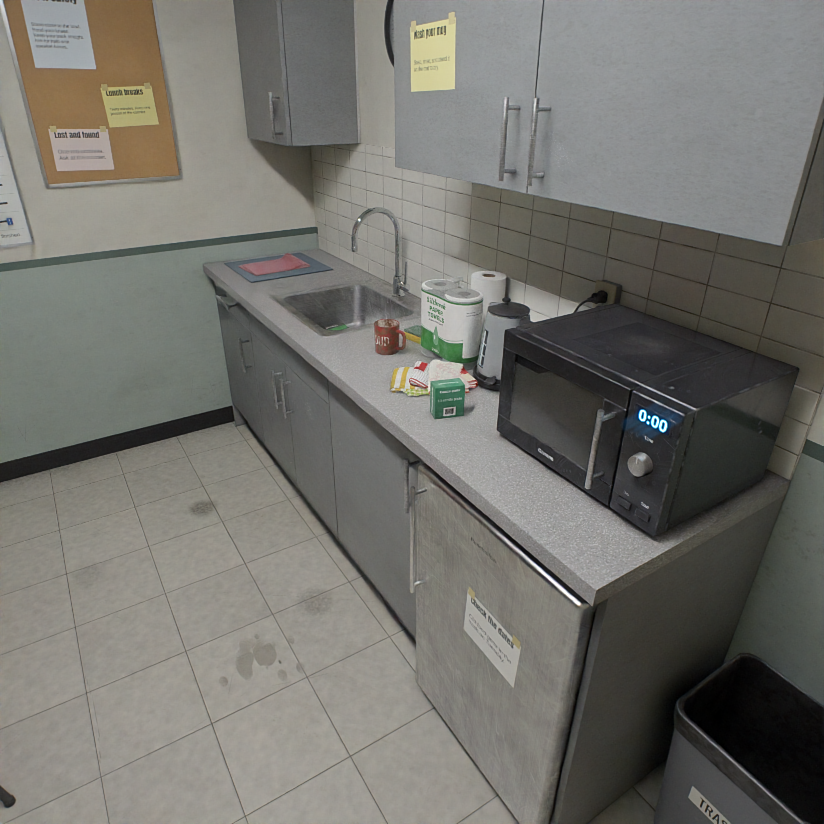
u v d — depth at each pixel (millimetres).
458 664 1558
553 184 1263
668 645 1319
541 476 1324
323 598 2208
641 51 1019
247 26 2450
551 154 1247
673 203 1040
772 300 1251
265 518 2616
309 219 3140
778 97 857
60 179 2477
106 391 2934
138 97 2508
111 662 1951
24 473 2876
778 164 880
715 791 1287
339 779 1626
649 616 1195
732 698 1503
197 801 1570
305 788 1603
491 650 1388
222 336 3075
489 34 1311
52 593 2215
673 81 985
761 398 1129
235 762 1664
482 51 1343
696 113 966
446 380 1546
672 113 1000
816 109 820
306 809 1556
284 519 2611
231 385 3173
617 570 1066
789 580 1381
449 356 1803
